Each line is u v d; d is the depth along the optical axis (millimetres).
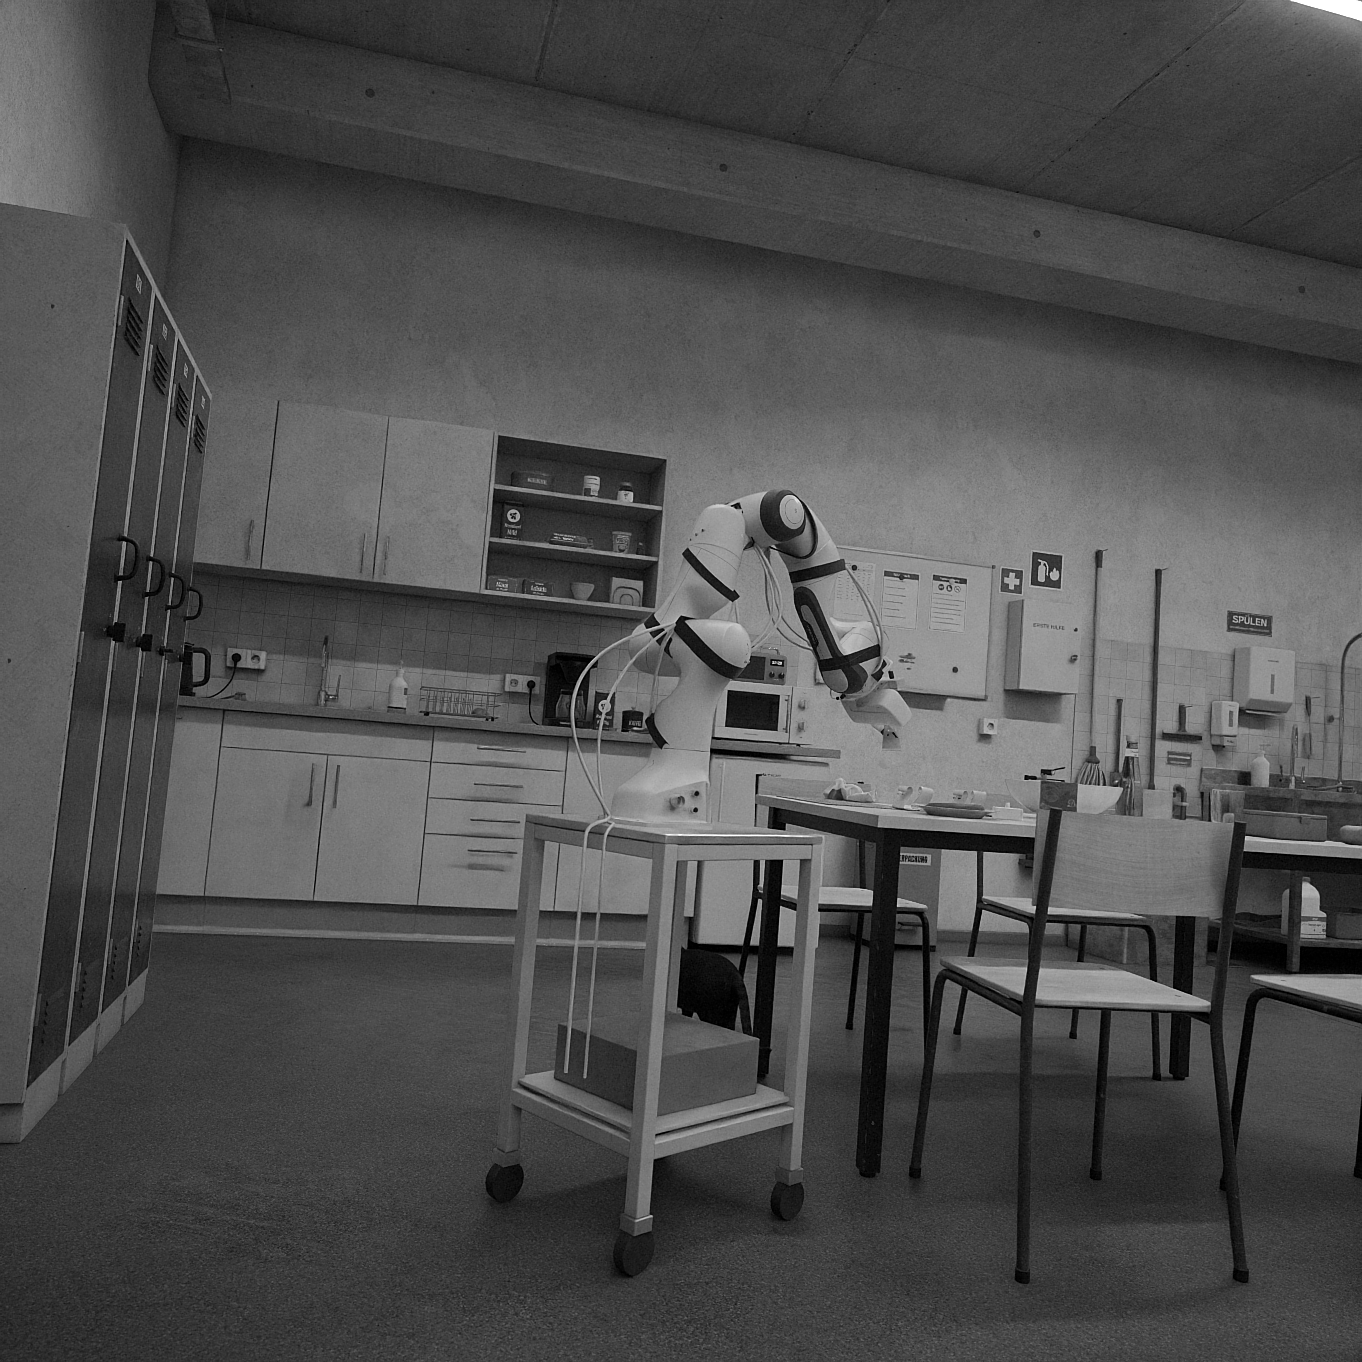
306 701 5043
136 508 2598
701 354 5600
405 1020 3321
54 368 2232
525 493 5044
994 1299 1834
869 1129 2338
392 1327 1602
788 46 4336
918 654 5793
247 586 5006
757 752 5185
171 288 5001
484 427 5313
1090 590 6077
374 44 4528
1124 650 6102
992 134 4818
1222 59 4213
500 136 4682
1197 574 6251
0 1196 1927
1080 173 5073
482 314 5339
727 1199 2163
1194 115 4573
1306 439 6481
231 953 4080
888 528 5801
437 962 4209
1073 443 6099
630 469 5420
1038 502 6026
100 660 2407
